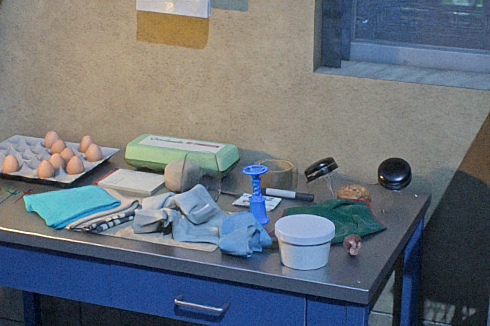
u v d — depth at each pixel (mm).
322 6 2605
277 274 2152
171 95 2760
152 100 2785
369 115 2586
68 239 2307
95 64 2812
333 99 2607
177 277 2255
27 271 2397
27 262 2389
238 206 2481
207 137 2761
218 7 2639
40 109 2916
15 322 3175
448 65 2626
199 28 2675
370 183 2640
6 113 2959
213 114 2734
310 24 2569
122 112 2827
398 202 2508
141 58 2758
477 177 2539
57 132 2919
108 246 2275
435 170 2570
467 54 2601
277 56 2624
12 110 2949
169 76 2746
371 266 2188
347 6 2660
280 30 2600
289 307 2181
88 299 2360
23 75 2901
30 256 2381
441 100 2512
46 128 2928
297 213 2408
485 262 2597
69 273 2357
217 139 2752
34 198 2472
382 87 2553
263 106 2678
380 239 2312
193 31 2683
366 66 2655
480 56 2591
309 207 2387
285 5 2576
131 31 2744
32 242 2341
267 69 2644
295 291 2146
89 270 2335
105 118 2852
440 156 2555
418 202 2508
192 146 2658
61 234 2330
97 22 2771
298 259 2162
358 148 2623
